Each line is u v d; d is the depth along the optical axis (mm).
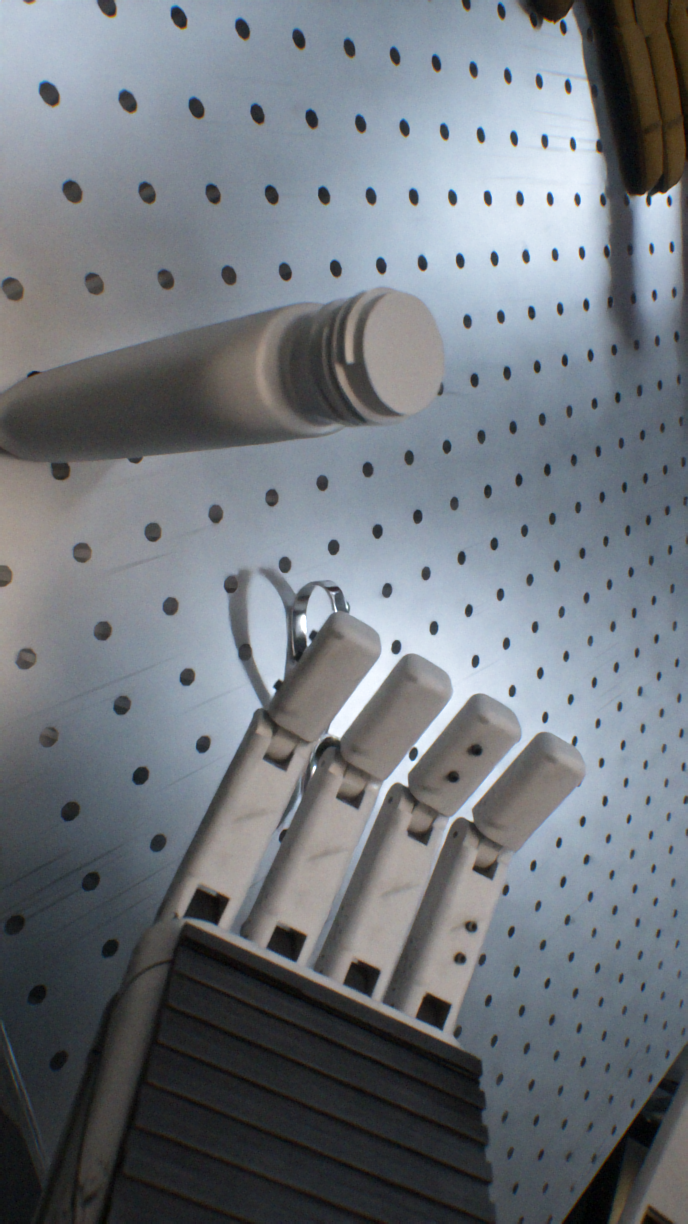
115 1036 152
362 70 314
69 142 240
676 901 577
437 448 362
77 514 251
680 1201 166
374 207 324
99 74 244
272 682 310
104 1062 149
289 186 295
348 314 144
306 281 304
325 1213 138
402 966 202
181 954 158
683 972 596
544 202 401
